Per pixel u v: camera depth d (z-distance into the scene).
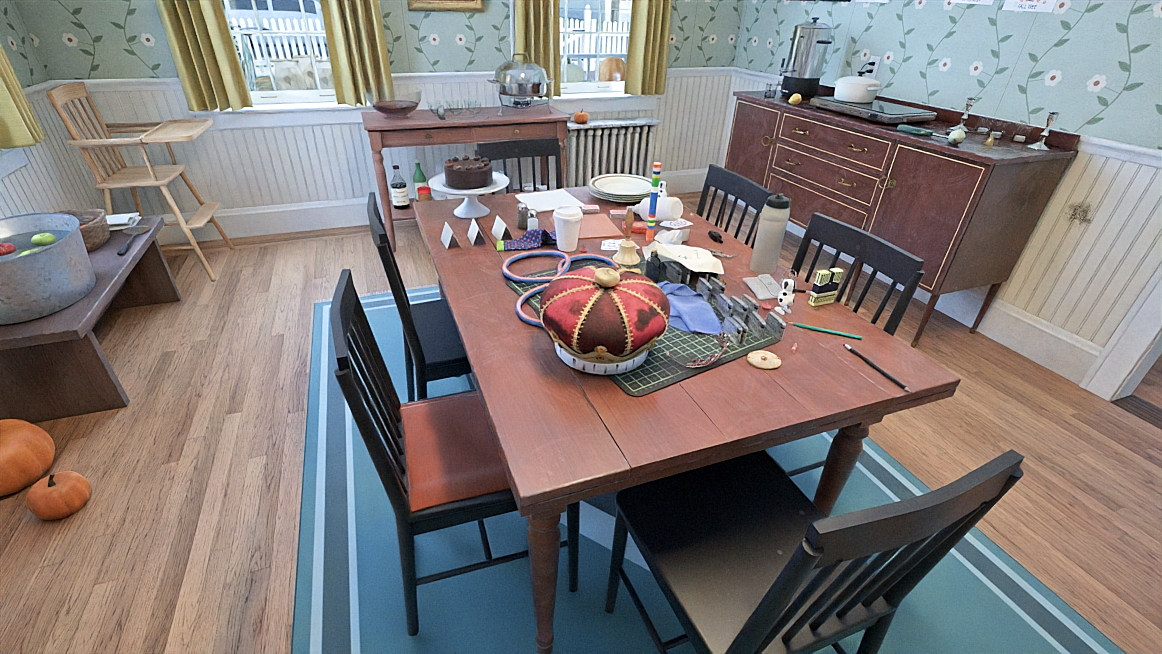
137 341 2.530
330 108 3.381
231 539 1.634
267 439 1.999
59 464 1.874
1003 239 2.407
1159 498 1.849
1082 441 2.085
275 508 1.735
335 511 1.722
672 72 4.057
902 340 2.681
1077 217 2.307
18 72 2.635
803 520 1.176
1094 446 2.062
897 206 2.541
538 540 1.094
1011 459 0.756
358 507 1.738
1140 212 2.114
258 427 2.053
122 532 1.647
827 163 2.884
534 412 1.022
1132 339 2.192
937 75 2.761
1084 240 2.298
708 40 4.043
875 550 0.705
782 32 3.687
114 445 1.956
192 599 1.471
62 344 1.938
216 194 3.442
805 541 0.665
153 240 2.671
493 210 1.969
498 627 1.418
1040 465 1.970
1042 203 2.370
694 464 0.966
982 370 2.475
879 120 2.620
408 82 3.487
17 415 2.009
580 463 0.913
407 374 2.075
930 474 1.921
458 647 1.373
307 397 2.209
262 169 3.459
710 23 3.982
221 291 2.962
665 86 4.106
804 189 3.068
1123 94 2.106
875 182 2.630
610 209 2.005
